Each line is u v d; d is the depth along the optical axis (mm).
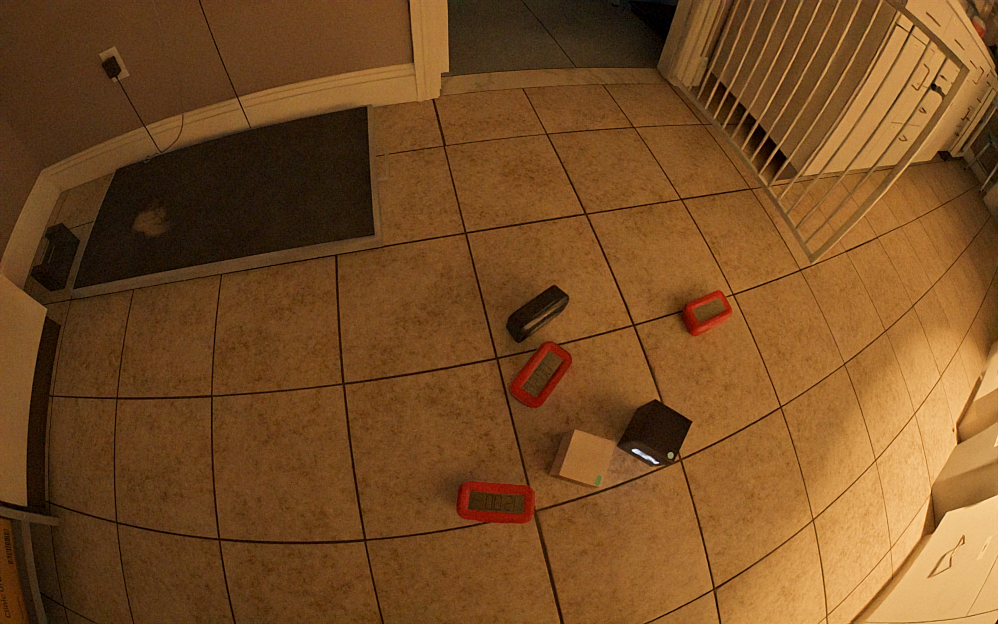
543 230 941
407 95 1197
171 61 838
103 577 385
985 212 1137
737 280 861
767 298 830
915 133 883
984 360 579
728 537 524
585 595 494
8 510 278
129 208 918
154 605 389
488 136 1128
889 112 507
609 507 591
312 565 518
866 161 974
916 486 443
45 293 785
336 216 898
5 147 703
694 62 1251
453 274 871
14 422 426
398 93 1183
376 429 678
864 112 581
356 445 659
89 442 573
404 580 516
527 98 1244
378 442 664
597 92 1281
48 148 877
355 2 913
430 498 608
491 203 985
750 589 442
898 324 750
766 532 512
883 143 893
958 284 812
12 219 756
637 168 1070
